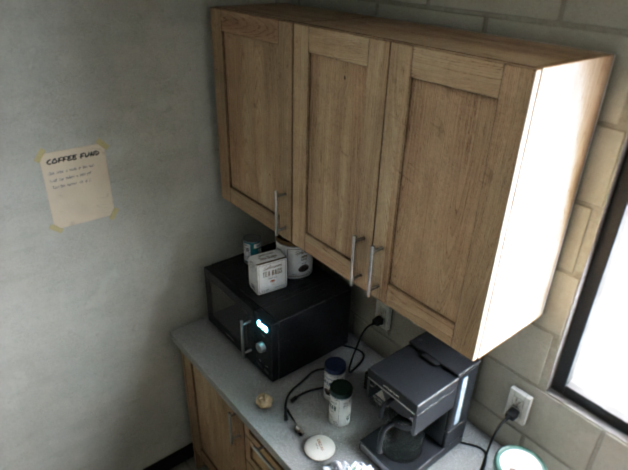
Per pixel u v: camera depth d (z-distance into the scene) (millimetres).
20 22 1563
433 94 1210
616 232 1328
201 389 2332
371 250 1462
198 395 2391
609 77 1204
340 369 1897
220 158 2088
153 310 2282
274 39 1599
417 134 1282
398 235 1436
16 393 2026
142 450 2566
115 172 1932
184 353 2217
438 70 1171
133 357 2312
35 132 1709
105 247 2024
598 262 1387
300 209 1754
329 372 1900
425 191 1314
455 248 1292
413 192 1347
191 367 2332
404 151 1330
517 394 1665
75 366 2145
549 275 1444
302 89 1563
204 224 2275
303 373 2089
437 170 1266
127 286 2153
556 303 1487
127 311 2200
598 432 1499
